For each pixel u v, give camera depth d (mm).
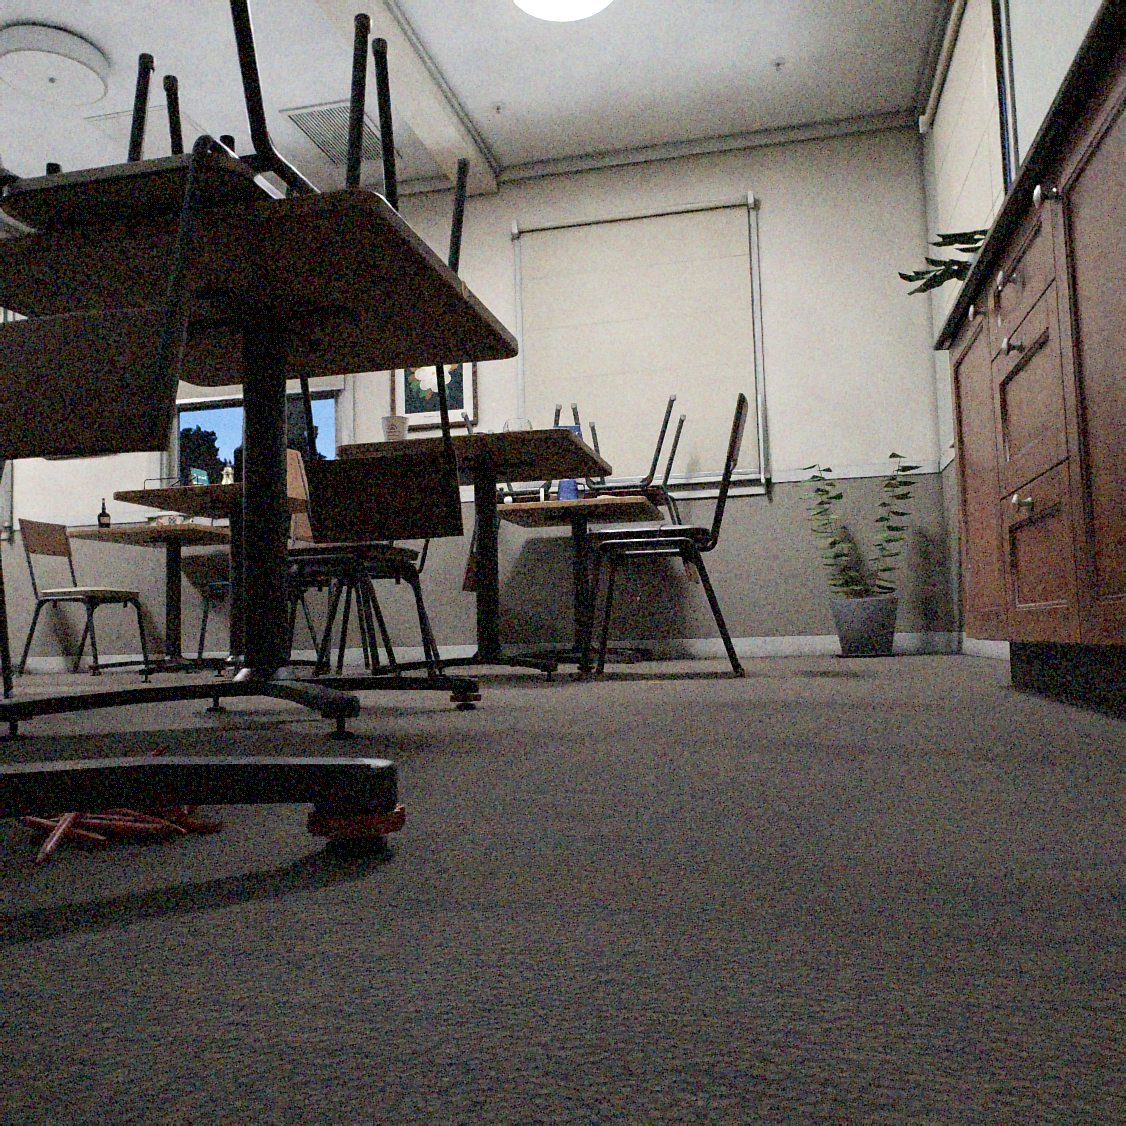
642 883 532
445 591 5407
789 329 5079
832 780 873
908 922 448
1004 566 1766
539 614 5278
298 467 3674
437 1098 290
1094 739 1118
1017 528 1673
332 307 1709
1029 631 1599
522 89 4694
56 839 647
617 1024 341
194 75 4500
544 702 2018
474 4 4054
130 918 493
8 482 6085
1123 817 672
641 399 5191
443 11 4093
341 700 1369
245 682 1667
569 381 5287
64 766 545
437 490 2234
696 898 499
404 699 2262
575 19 3977
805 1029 332
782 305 5096
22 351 1234
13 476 6099
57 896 541
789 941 426
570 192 5399
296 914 491
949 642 4795
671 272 5198
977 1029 328
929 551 4851
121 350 1208
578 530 4770
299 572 3298
